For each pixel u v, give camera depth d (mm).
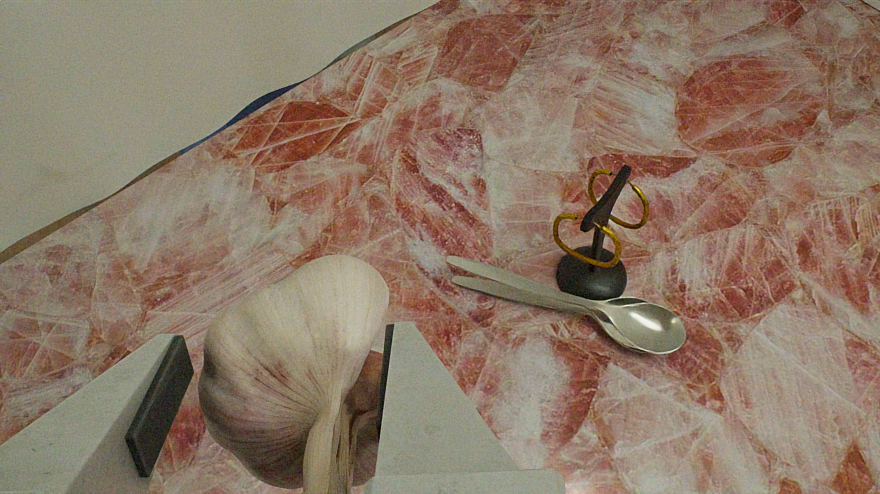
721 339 438
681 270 465
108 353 462
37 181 492
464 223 497
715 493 390
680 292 457
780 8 589
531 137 534
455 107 555
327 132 550
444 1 622
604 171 409
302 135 550
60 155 486
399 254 487
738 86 546
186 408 438
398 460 119
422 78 574
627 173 397
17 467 123
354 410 160
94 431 131
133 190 533
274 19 528
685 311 450
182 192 529
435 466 117
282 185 526
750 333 439
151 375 151
